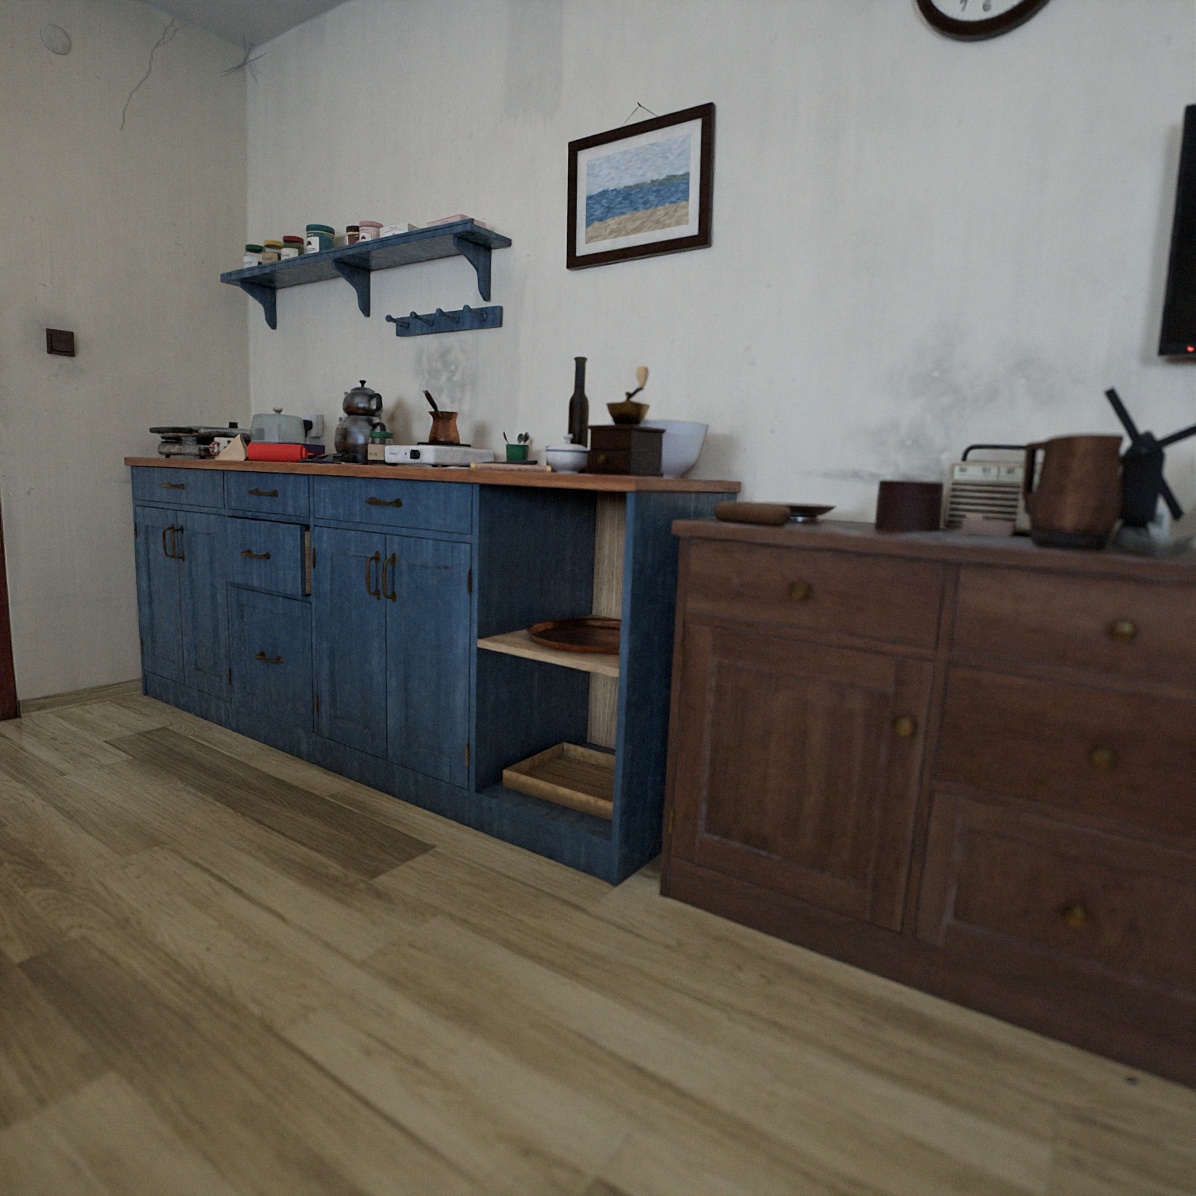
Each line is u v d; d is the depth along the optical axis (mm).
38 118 2313
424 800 1966
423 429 2509
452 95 2291
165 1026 1156
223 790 2020
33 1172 891
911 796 1292
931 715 1261
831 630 1340
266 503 2210
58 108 2353
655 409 2019
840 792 1365
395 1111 1027
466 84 2256
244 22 2626
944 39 1537
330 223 2667
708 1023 1230
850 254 1695
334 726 2140
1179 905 1089
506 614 1870
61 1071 1051
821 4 1664
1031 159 1477
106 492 2637
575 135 2062
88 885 1530
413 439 2540
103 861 1627
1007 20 1439
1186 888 1085
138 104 2547
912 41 1571
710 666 1484
